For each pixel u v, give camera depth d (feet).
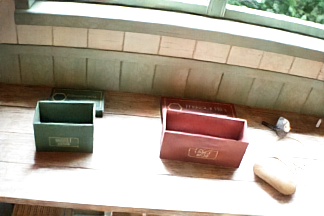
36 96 4.136
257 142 4.254
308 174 4.072
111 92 4.383
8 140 3.651
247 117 4.513
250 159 4.058
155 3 3.847
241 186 3.788
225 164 3.896
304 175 4.050
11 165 3.460
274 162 3.727
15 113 3.910
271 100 4.627
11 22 3.620
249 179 3.868
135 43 3.948
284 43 3.926
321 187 3.988
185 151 3.758
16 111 3.932
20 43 3.831
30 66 4.073
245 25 3.999
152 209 3.452
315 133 4.568
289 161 4.134
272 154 4.175
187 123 3.901
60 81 4.269
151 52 4.047
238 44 3.935
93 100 4.080
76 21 3.631
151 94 4.506
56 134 3.480
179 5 3.877
